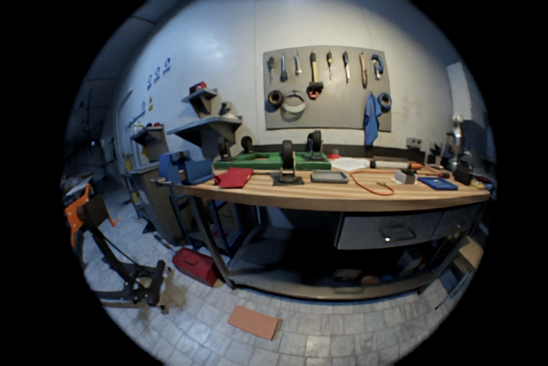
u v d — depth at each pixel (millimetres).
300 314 551
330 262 746
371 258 694
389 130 720
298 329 452
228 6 600
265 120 953
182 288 643
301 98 825
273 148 985
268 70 804
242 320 483
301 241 982
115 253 638
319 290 560
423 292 358
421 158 679
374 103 663
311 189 349
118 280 387
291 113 877
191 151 1237
